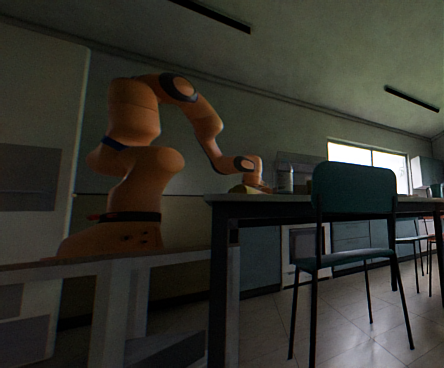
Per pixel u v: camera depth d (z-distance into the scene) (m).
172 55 2.311
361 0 1.967
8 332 1.153
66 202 1.333
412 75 3.002
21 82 1.295
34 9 1.770
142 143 0.769
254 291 2.195
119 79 0.709
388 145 4.364
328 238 2.721
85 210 1.915
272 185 2.898
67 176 1.350
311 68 2.689
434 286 1.879
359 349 0.983
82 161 1.946
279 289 2.337
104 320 0.509
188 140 2.429
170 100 0.827
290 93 3.101
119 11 1.849
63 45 1.418
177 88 0.804
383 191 0.955
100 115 2.054
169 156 0.742
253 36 2.197
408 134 4.739
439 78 3.122
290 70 2.685
